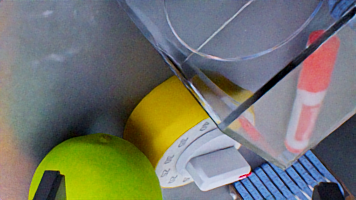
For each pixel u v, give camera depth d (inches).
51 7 8.03
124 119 11.39
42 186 7.29
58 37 8.57
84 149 9.79
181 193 16.09
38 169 10.23
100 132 11.30
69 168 9.62
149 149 10.81
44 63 8.86
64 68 9.20
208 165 10.95
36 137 10.29
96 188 9.32
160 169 11.17
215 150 11.33
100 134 10.34
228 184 17.54
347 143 17.80
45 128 10.22
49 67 8.99
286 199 16.83
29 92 9.21
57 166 9.78
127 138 11.41
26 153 10.52
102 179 9.37
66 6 8.16
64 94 9.73
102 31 8.98
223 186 17.44
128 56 9.84
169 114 10.58
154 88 11.07
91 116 10.69
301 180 16.94
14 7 7.68
